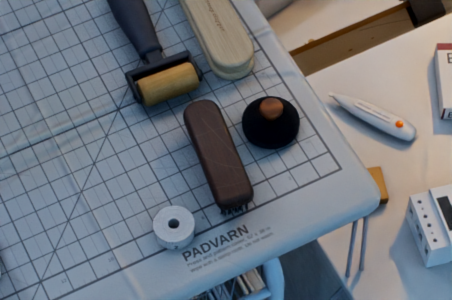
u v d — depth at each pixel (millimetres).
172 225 1118
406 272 1258
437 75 1384
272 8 1626
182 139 1173
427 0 1657
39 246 1109
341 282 1257
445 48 1388
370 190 1140
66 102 1198
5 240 1113
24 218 1126
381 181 1301
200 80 1196
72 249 1107
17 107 1195
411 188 1314
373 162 1333
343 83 1393
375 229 1287
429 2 1657
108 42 1239
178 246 1102
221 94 1203
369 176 1151
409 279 1254
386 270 1260
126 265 1098
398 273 1258
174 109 1193
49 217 1126
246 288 1297
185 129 1180
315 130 1178
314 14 1642
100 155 1164
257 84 1209
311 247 1378
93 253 1105
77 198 1137
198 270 1094
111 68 1221
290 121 1162
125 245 1109
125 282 1088
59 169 1155
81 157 1162
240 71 1207
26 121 1186
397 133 1338
